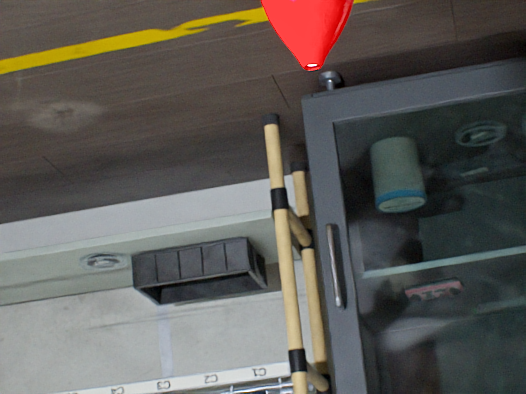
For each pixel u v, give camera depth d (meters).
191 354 2.733
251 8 2.028
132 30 2.057
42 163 2.580
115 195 2.812
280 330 2.706
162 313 2.776
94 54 2.126
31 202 2.799
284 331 2.704
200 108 2.396
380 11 2.083
